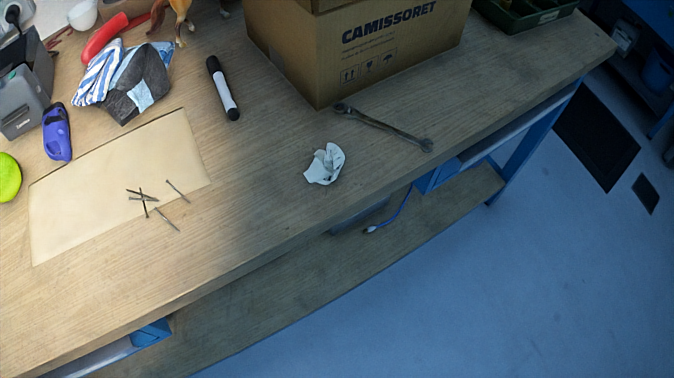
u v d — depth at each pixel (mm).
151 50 518
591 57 624
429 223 1171
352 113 506
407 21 469
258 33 550
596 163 1532
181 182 456
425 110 520
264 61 569
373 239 1144
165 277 393
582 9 2195
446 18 514
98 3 615
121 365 910
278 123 504
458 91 542
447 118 514
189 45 597
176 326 990
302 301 1044
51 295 368
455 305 1225
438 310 1218
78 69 582
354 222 1155
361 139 492
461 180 1253
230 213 436
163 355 941
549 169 1522
